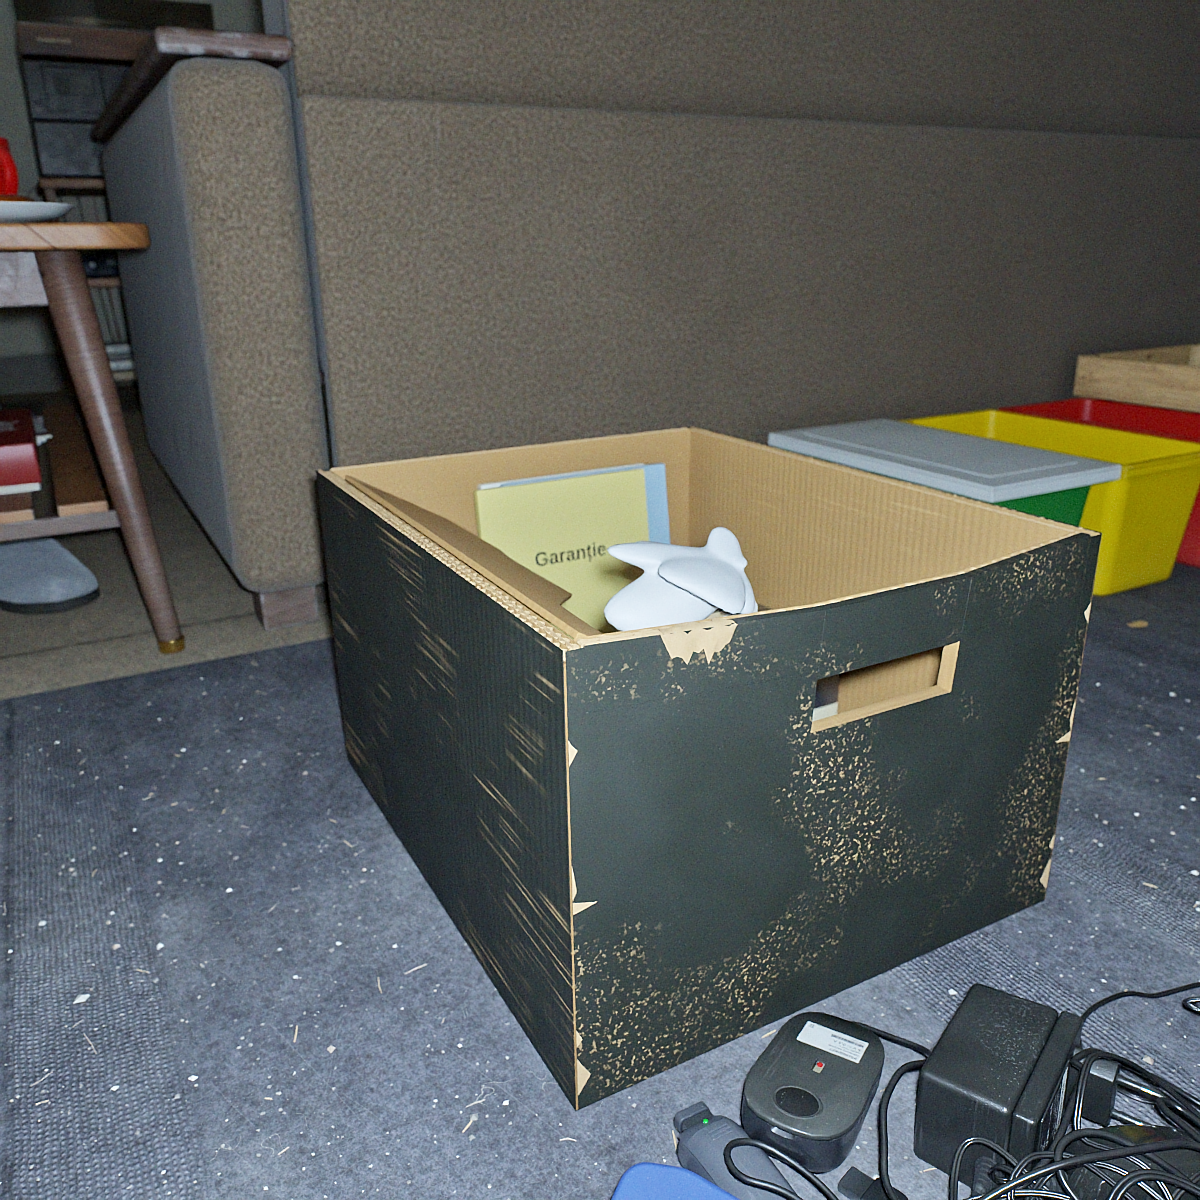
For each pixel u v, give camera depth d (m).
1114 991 0.553
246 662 1.009
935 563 0.649
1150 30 1.462
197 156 0.908
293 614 1.113
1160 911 0.618
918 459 1.085
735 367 1.246
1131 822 0.712
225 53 0.911
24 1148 0.467
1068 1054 0.447
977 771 0.544
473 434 1.106
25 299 0.948
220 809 0.746
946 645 0.505
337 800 0.756
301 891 0.650
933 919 0.576
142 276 1.350
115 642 1.082
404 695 0.626
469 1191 0.443
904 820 0.527
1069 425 1.307
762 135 1.172
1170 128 1.540
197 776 0.793
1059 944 0.591
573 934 0.449
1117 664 0.972
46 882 0.663
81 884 0.661
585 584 0.821
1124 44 1.445
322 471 0.731
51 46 2.236
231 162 0.918
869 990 0.557
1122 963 0.575
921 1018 0.537
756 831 0.473
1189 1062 0.505
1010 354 1.471
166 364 1.278
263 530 1.026
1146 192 1.511
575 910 0.446
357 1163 0.457
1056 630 0.553
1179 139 1.516
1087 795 0.747
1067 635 0.562
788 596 0.790
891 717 0.491
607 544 0.825
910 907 0.559
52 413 1.553
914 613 0.472
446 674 0.543
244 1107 0.488
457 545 0.564
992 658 0.519
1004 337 1.455
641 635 0.419
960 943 0.593
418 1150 0.463
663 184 1.130
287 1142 0.468
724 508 0.846
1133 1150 0.393
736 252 1.200
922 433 1.227
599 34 1.077
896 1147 0.461
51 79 2.253
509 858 0.504
